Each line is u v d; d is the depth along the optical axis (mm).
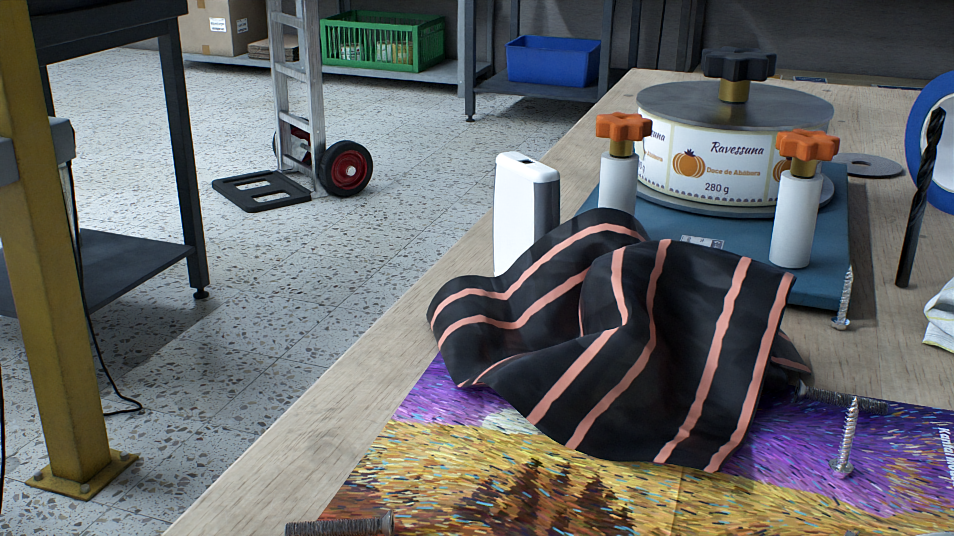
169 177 3489
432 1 5022
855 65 4419
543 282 544
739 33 4544
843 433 424
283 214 3137
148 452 1876
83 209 3164
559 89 4187
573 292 541
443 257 667
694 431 458
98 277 2273
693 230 677
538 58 4223
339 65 4895
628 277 477
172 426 1963
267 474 430
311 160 3604
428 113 4402
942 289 600
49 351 1654
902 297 612
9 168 1491
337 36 5024
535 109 4491
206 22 5072
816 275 605
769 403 490
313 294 2563
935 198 769
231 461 1851
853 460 444
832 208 722
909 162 792
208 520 400
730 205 705
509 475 431
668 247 499
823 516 405
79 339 1695
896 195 800
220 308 2479
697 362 481
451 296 554
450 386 503
